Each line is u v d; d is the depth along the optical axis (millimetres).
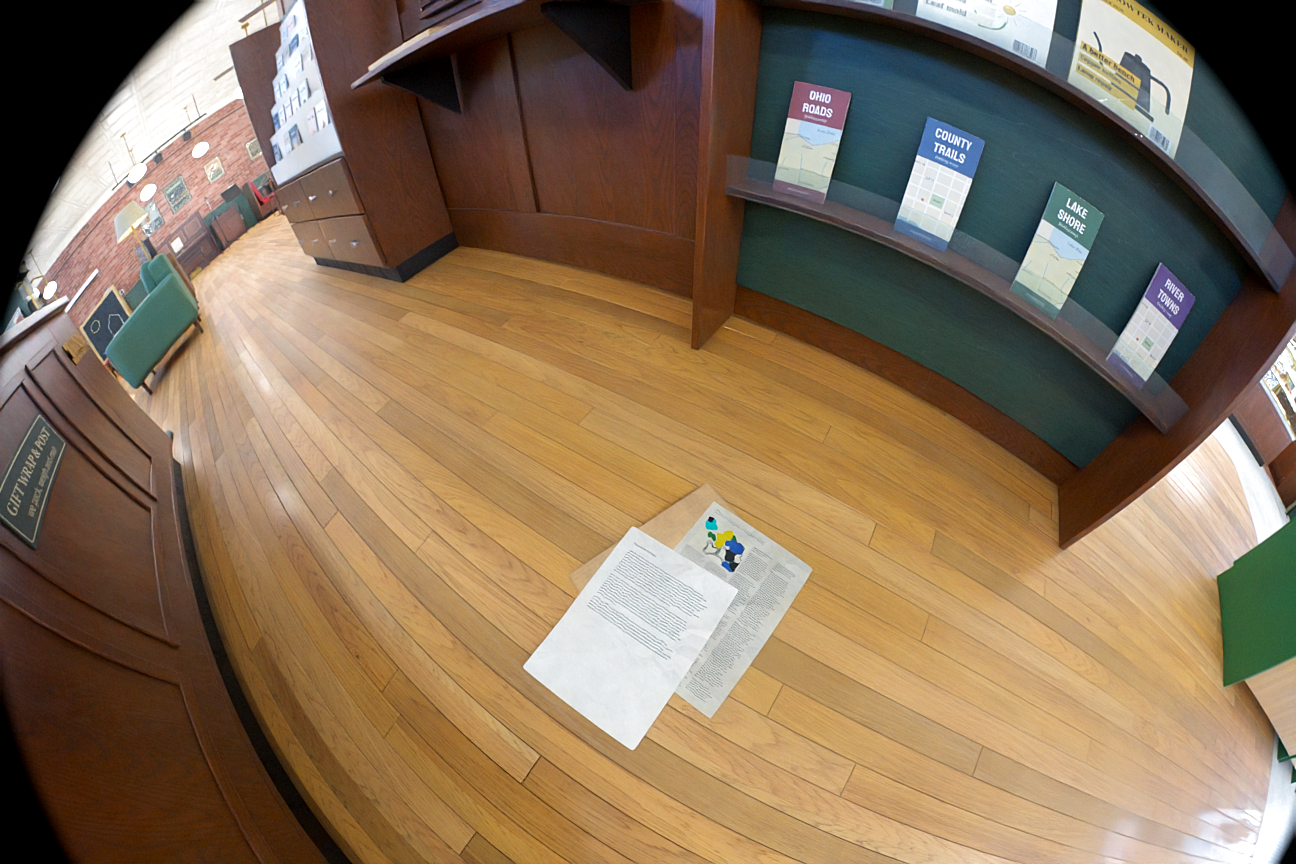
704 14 289
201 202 2660
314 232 1130
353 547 664
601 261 1071
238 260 2445
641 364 891
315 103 539
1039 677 536
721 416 814
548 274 1120
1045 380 594
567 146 779
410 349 961
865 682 561
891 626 604
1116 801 365
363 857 387
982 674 552
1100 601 596
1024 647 567
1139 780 369
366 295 1178
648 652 586
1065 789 417
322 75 389
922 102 355
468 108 737
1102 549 659
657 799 485
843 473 749
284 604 595
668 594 630
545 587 638
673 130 646
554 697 555
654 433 791
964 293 594
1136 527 690
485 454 769
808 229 688
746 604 623
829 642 595
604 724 536
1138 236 256
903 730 520
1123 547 659
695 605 622
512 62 570
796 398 844
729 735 531
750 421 808
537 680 566
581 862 434
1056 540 675
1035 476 760
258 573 623
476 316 1019
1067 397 578
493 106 716
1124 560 641
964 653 573
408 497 721
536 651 579
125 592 250
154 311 927
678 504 709
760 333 955
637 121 656
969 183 414
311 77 467
